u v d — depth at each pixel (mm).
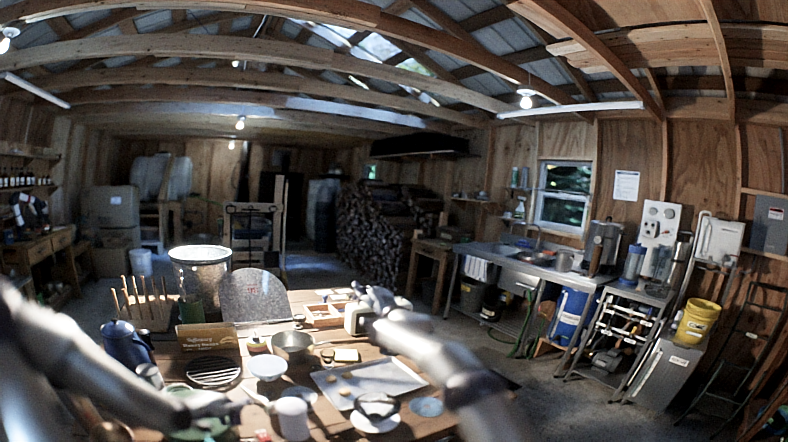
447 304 2844
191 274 1124
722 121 1155
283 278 2639
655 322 1254
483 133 3343
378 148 4669
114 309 2030
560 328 1950
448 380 388
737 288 1144
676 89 1361
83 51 808
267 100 2553
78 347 168
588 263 1934
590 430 1133
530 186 2848
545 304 2668
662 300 1263
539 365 1983
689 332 1073
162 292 2674
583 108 1715
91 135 3034
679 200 1603
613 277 1781
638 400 1207
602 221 1878
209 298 1189
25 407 63
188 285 1135
